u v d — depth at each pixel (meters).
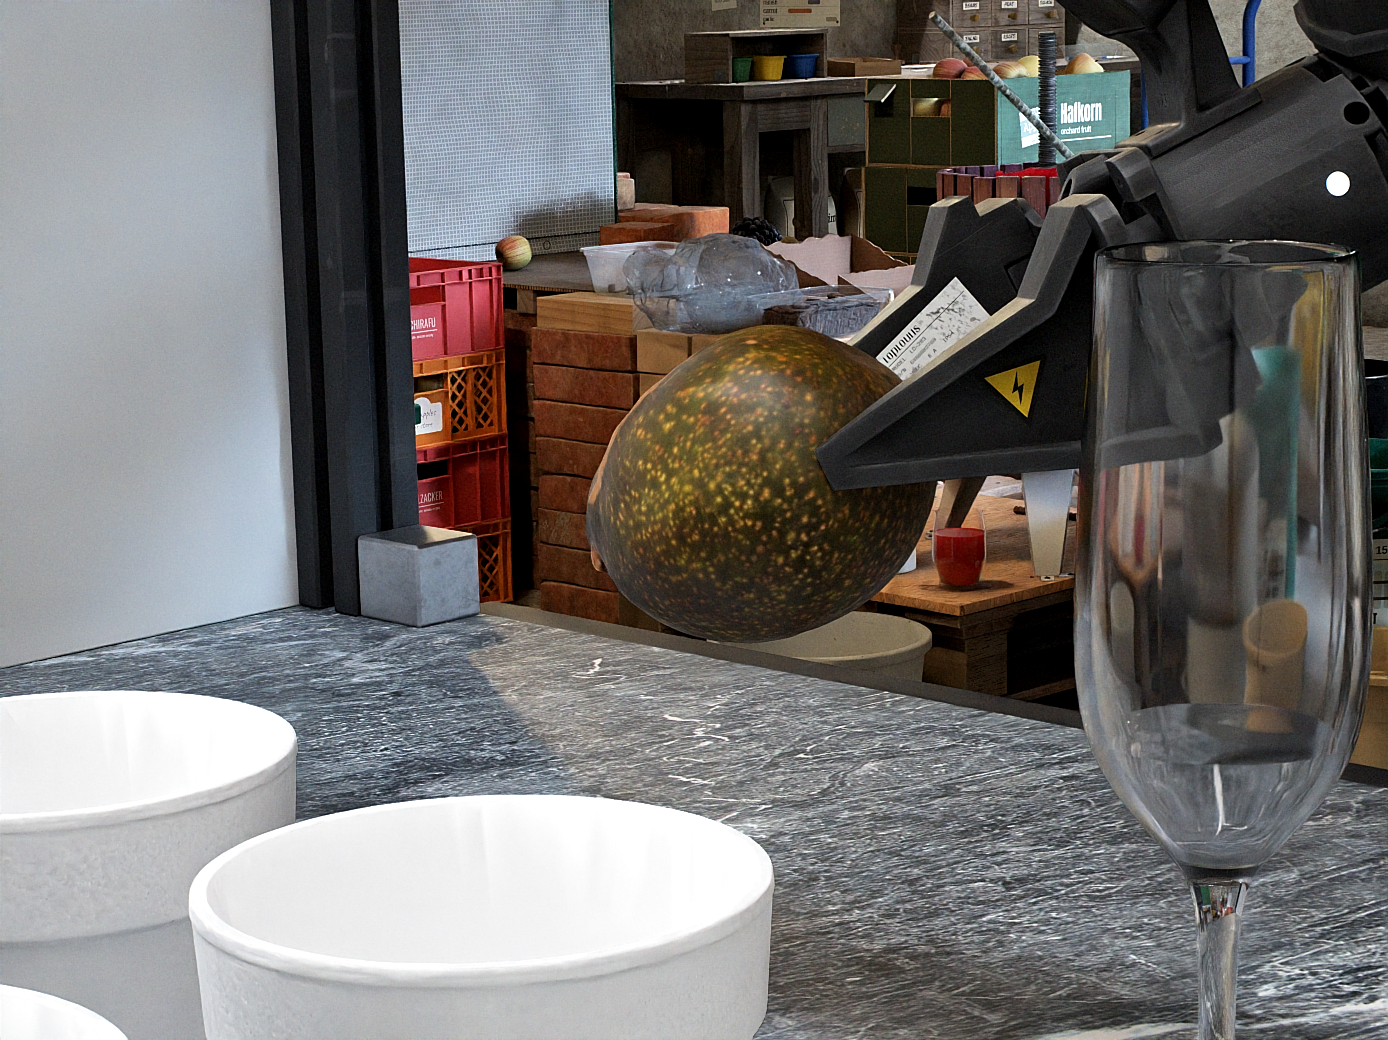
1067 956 0.829
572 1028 0.429
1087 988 0.803
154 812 0.514
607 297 5.151
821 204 8.207
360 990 0.427
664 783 1.015
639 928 0.505
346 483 1.281
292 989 0.432
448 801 0.510
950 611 3.943
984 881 0.899
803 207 8.203
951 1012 0.787
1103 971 0.816
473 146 5.778
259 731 0.574
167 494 1.259
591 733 1.084
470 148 5.773
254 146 1.272
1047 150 4.169
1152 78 0.711
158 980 0.524
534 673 1.180
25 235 1.194
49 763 0.593
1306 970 0.813
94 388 1.226
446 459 5.230
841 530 0.668
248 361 1.282
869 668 3.768
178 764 0.590
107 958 0.518
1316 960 0.821
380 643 1.239
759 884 0.459
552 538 5.238
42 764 0.593
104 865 0.512
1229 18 9.303
